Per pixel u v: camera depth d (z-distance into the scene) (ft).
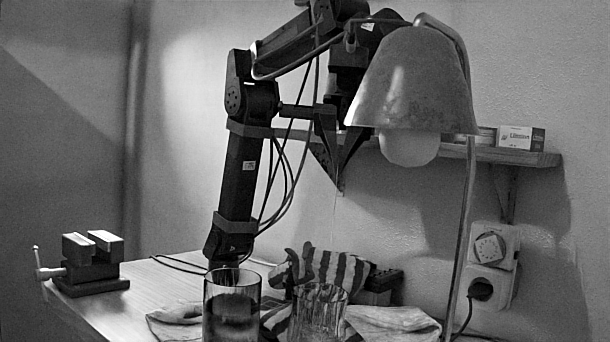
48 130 4.598
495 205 2.560
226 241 2.900
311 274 2.594
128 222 5.272
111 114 5.098
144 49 4.926
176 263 3.501
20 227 4.498
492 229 2.315
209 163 4.227
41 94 4.491
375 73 1.414
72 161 4.836
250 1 3.805
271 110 2.807
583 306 2.249
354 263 2.757
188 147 4.432
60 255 4.854
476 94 2.607
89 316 2.432
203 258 3.688
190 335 2.315
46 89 4.522
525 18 2.395
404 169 2.937
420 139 1.421
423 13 1.472
